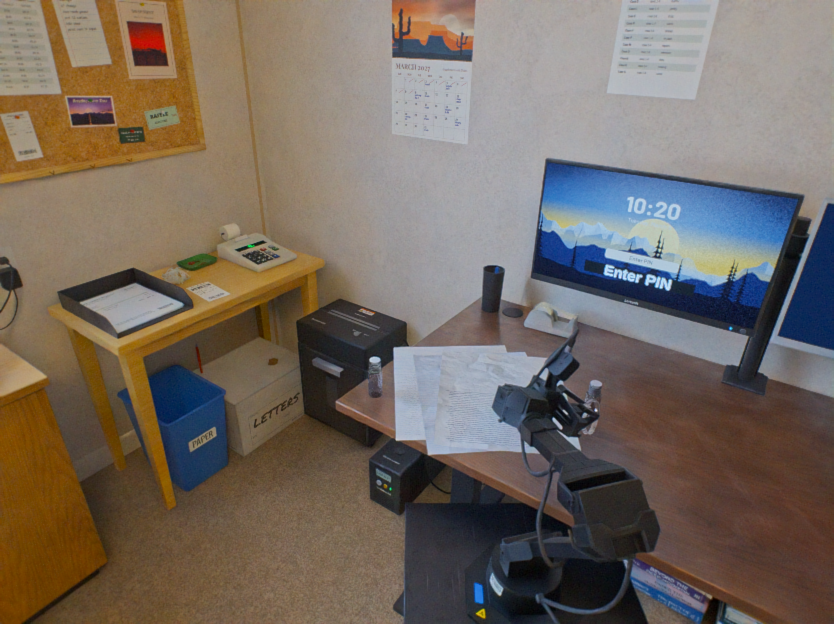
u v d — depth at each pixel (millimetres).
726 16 1206
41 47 1518
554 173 1314
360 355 1941
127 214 1865
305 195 2200
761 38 1185
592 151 1482
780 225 1086
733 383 1369
